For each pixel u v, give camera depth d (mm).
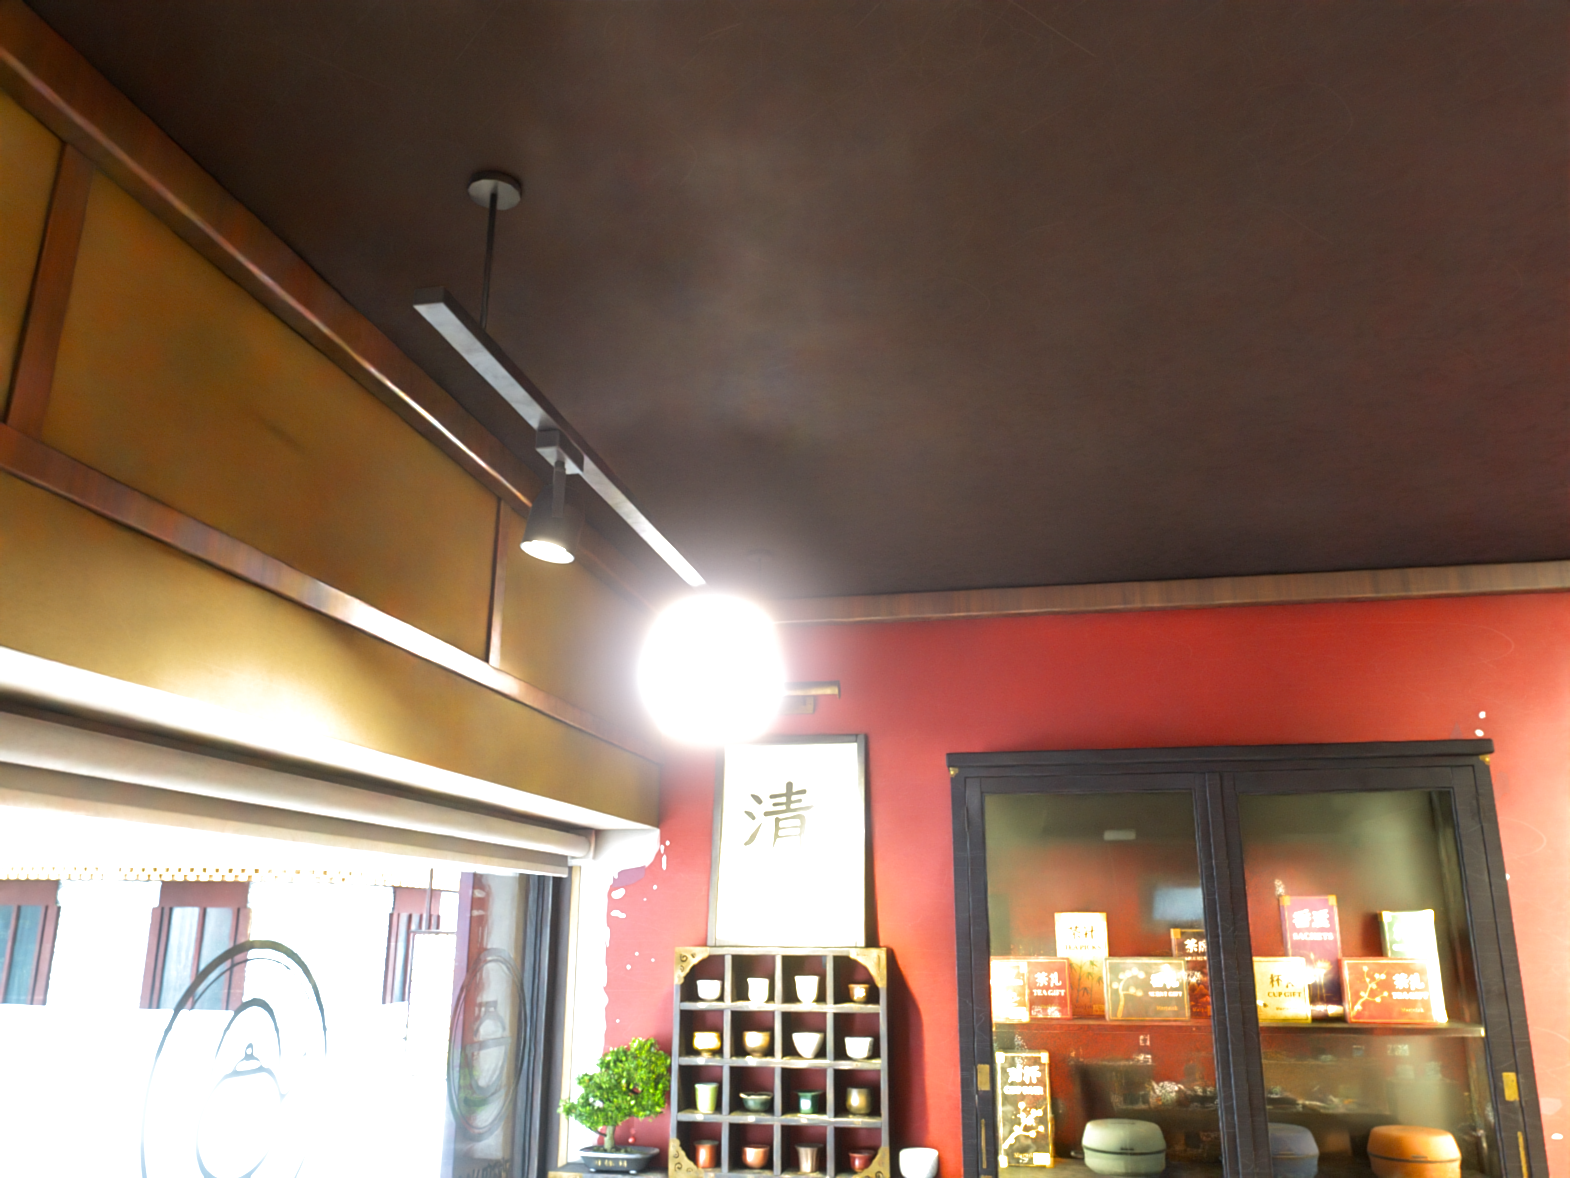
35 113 1125
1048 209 1397
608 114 1237
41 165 1143
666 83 1191
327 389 1621
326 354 1610
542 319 1657
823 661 3022
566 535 1461
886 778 2909
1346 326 1662
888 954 2730
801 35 1125
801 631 3055
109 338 1224
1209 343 1715
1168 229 1435
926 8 1091
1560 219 1404
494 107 1226
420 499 1865
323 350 1598
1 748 1263
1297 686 2778
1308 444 2069
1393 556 2687
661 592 2963
